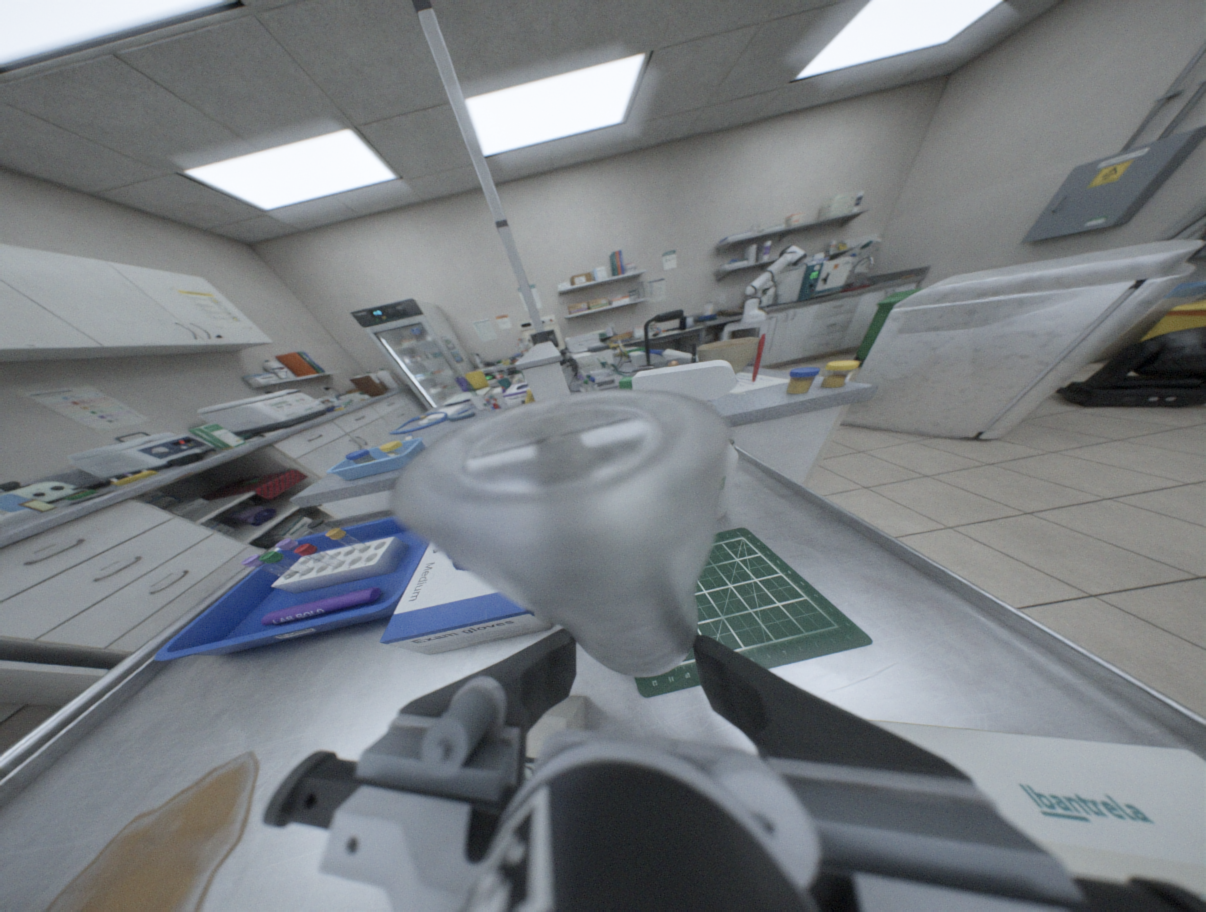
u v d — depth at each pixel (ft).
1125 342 5.634
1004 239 6.926
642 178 7.564
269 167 5.226
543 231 8.114
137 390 4.711
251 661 0.848
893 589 0.671
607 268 8.947
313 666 0.791
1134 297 2.821
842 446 4.959
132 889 0.477
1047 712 0.455
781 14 4.417
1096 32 5.190
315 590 1.075
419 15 2.172
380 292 8.707
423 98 4.494
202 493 4.967
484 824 0.175
